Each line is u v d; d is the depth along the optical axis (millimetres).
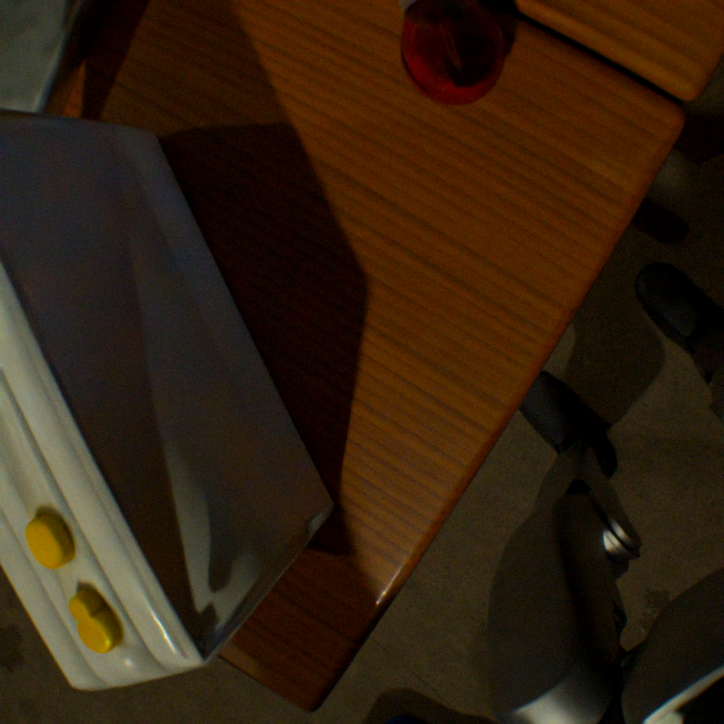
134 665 122
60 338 121
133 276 150
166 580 121
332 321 185
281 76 176
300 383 191
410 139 171
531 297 172
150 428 135
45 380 115
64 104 191
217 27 177
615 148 160
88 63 188
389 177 174
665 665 367
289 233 183
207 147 184
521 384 177
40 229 127
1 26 174
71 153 145
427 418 184
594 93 158
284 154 180
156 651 120
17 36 176
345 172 177
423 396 183
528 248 169
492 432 181
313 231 182
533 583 525
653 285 1001
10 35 175
